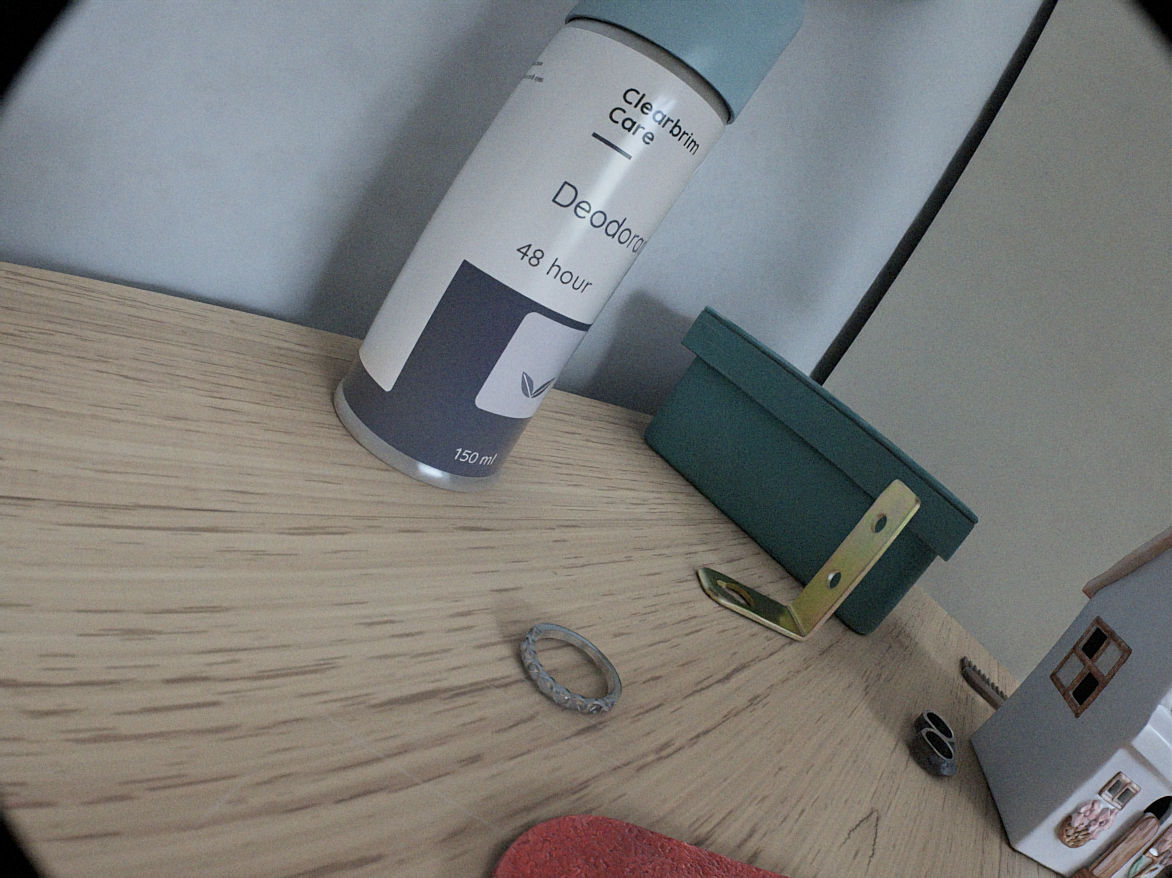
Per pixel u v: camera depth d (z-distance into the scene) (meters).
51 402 0.080
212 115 0.131
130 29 0.094
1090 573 0.381
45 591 0.056
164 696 0.059
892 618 0.296
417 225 0.206
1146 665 0.136
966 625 0.438
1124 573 0.173
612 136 0.119
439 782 0.077
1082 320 0.396
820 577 0.204
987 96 0.437
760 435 0.264
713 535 0.240
